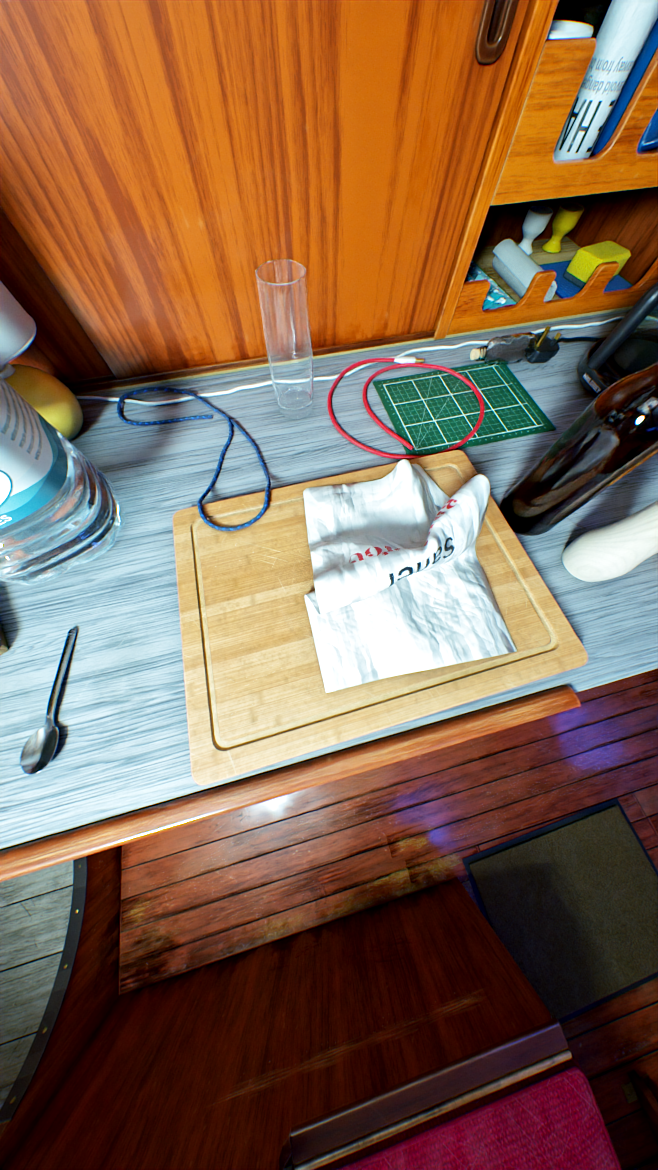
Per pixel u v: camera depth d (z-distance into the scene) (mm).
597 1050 769
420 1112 471
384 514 344
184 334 428
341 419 442
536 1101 471
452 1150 452
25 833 246
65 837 241
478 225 392
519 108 313
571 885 890
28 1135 552
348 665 276
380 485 357
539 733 1062
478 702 286
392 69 279
